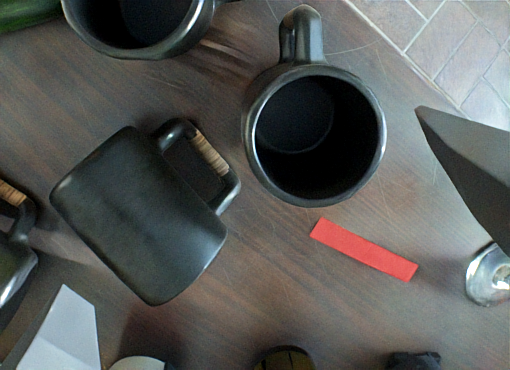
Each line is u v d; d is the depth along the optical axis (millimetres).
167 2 303
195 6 214
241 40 323
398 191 353
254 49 325
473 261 372
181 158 319
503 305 384
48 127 298
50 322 69
